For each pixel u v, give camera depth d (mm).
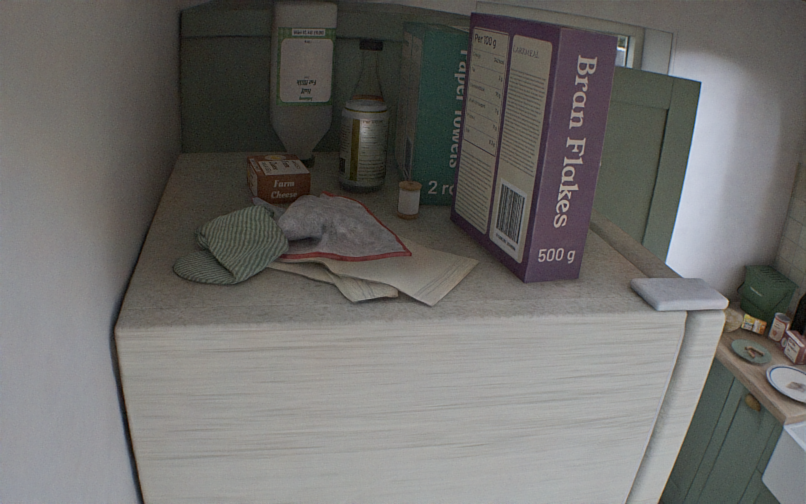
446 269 677
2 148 285
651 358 652
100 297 519
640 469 745
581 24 2266
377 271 637
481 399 634
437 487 681
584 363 637
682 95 1166
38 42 324
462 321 590
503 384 630
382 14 1051
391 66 1108
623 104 1183
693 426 2573
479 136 724
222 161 1014
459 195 790
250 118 1110
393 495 675
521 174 648
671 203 1274
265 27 1029
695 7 2090
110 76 531
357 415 617
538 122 606
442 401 627
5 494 276
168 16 890
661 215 1286
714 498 2393
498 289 649
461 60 782
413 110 848
